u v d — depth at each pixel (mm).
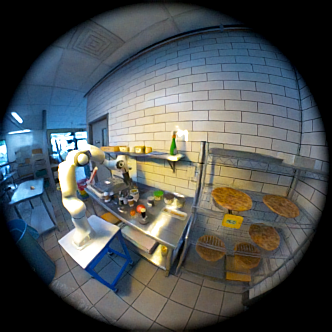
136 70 1010
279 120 462
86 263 371
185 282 723
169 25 431
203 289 602
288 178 497
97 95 1575
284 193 529
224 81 616
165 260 839
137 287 653
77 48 474
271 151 563
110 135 1543
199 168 462
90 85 1419
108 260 937
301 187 352
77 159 457
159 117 1026
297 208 287
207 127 813
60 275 464
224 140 765
